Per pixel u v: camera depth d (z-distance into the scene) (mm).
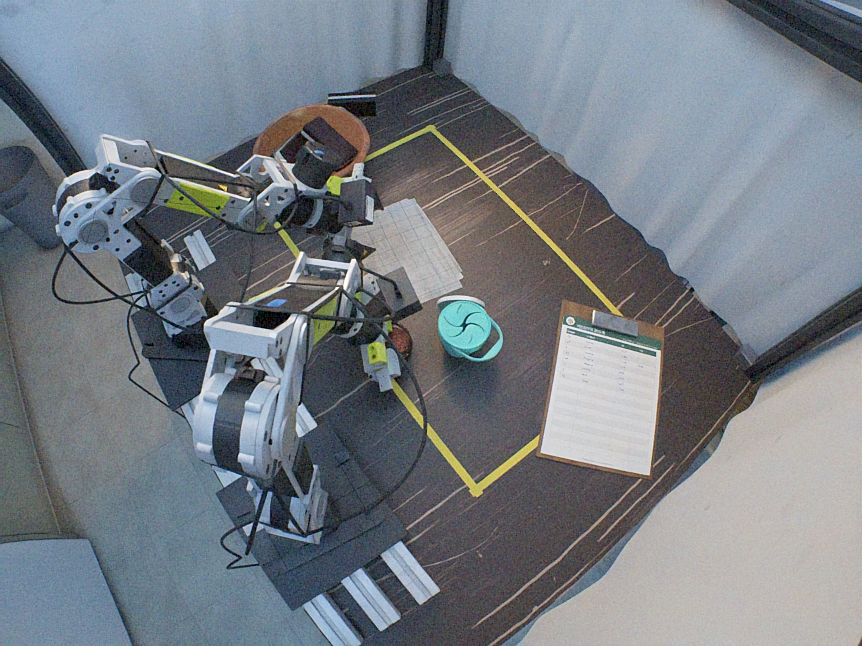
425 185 1062
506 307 936
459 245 994
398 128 1142
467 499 769
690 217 903
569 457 805
